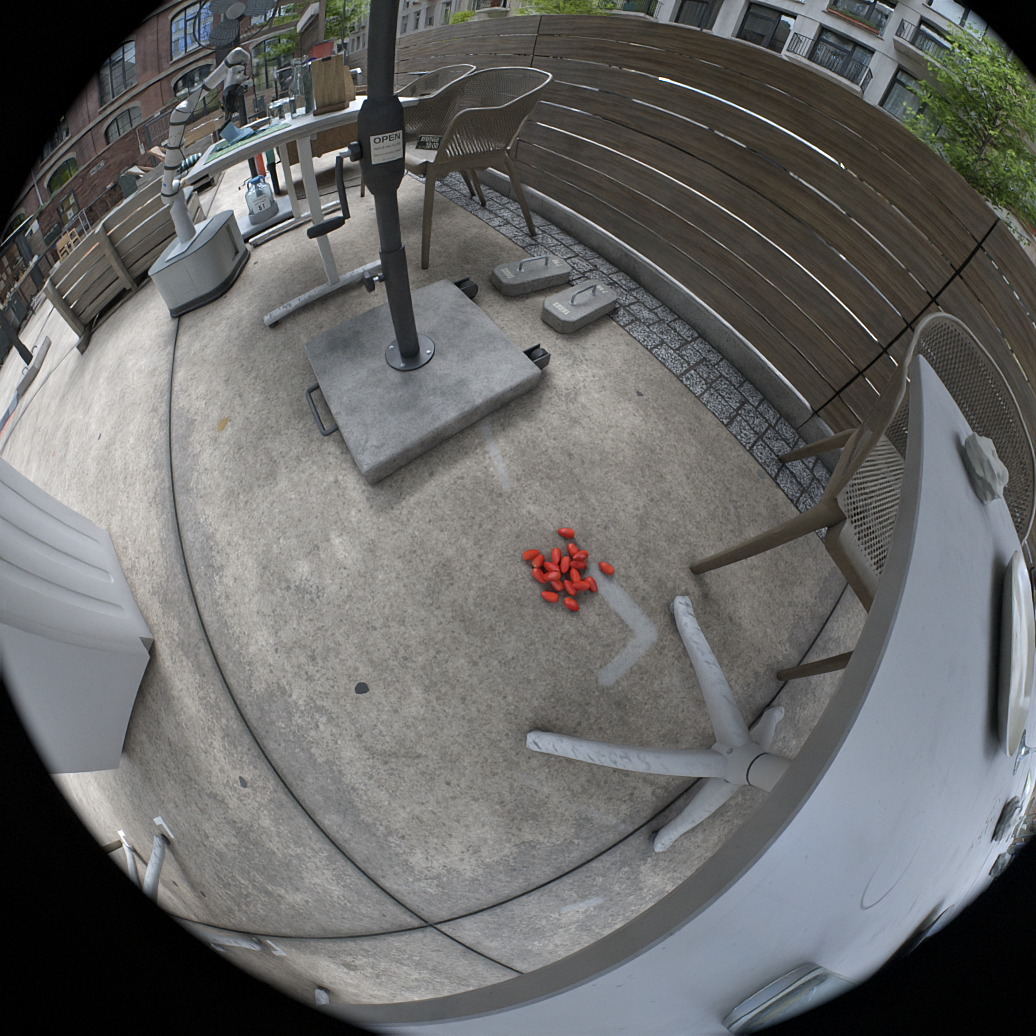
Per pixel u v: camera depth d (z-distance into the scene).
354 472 0.807
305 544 0.693
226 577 0.587
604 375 1.118
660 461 1.003
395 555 0.740
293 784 0.395
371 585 0.694
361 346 0.895
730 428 1.123
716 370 1.251
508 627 0.719
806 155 0.609
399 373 0.875
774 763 0.321
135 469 0.584
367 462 0.744
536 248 1.423
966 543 0.128
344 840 0.353
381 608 0.676
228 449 0.736
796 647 0.797
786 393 1.159
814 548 0.970
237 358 0.877
